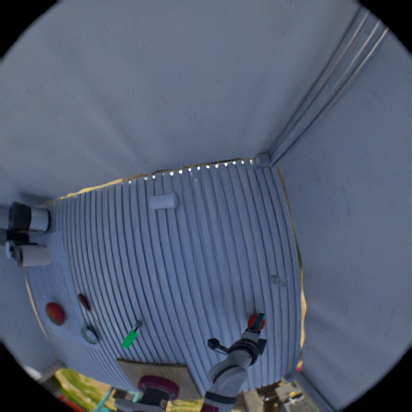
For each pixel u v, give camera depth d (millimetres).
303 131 280
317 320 279
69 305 321
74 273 361
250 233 420
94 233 403
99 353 271
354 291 172
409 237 69
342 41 64
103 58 95
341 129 189
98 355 269
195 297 371
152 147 333
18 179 194
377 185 133
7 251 183
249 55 136
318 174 291
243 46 120
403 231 82
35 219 309
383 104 78
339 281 226
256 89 205
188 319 361
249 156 465
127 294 363
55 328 264
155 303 366
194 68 153
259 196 447
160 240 417
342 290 208
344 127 180
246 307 365
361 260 171
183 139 330
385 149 105
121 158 343
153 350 309
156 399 145
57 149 207
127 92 165
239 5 57
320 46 92
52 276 343
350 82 111
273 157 415
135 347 306
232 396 79
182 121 269
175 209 443
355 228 191
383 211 125
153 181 456
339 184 227
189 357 308
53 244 379
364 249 166
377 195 135
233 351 188
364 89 99
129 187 451
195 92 200
